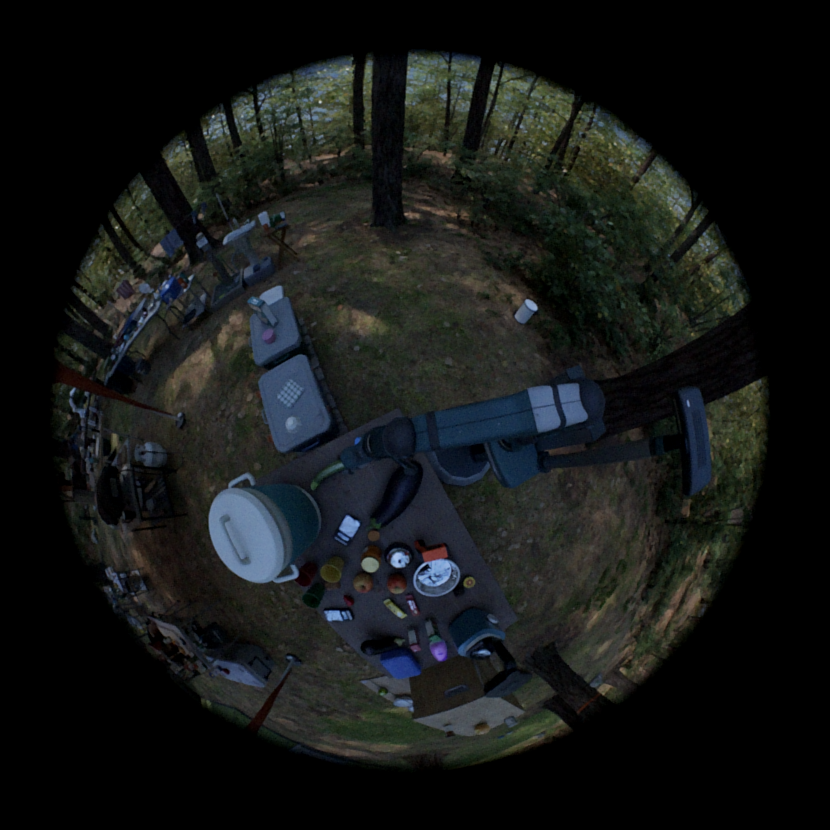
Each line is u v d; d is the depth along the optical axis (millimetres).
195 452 1364
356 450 441
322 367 1733
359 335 1852
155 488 947
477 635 417
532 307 1849
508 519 1506
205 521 1188
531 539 1459
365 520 675
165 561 818
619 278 902
